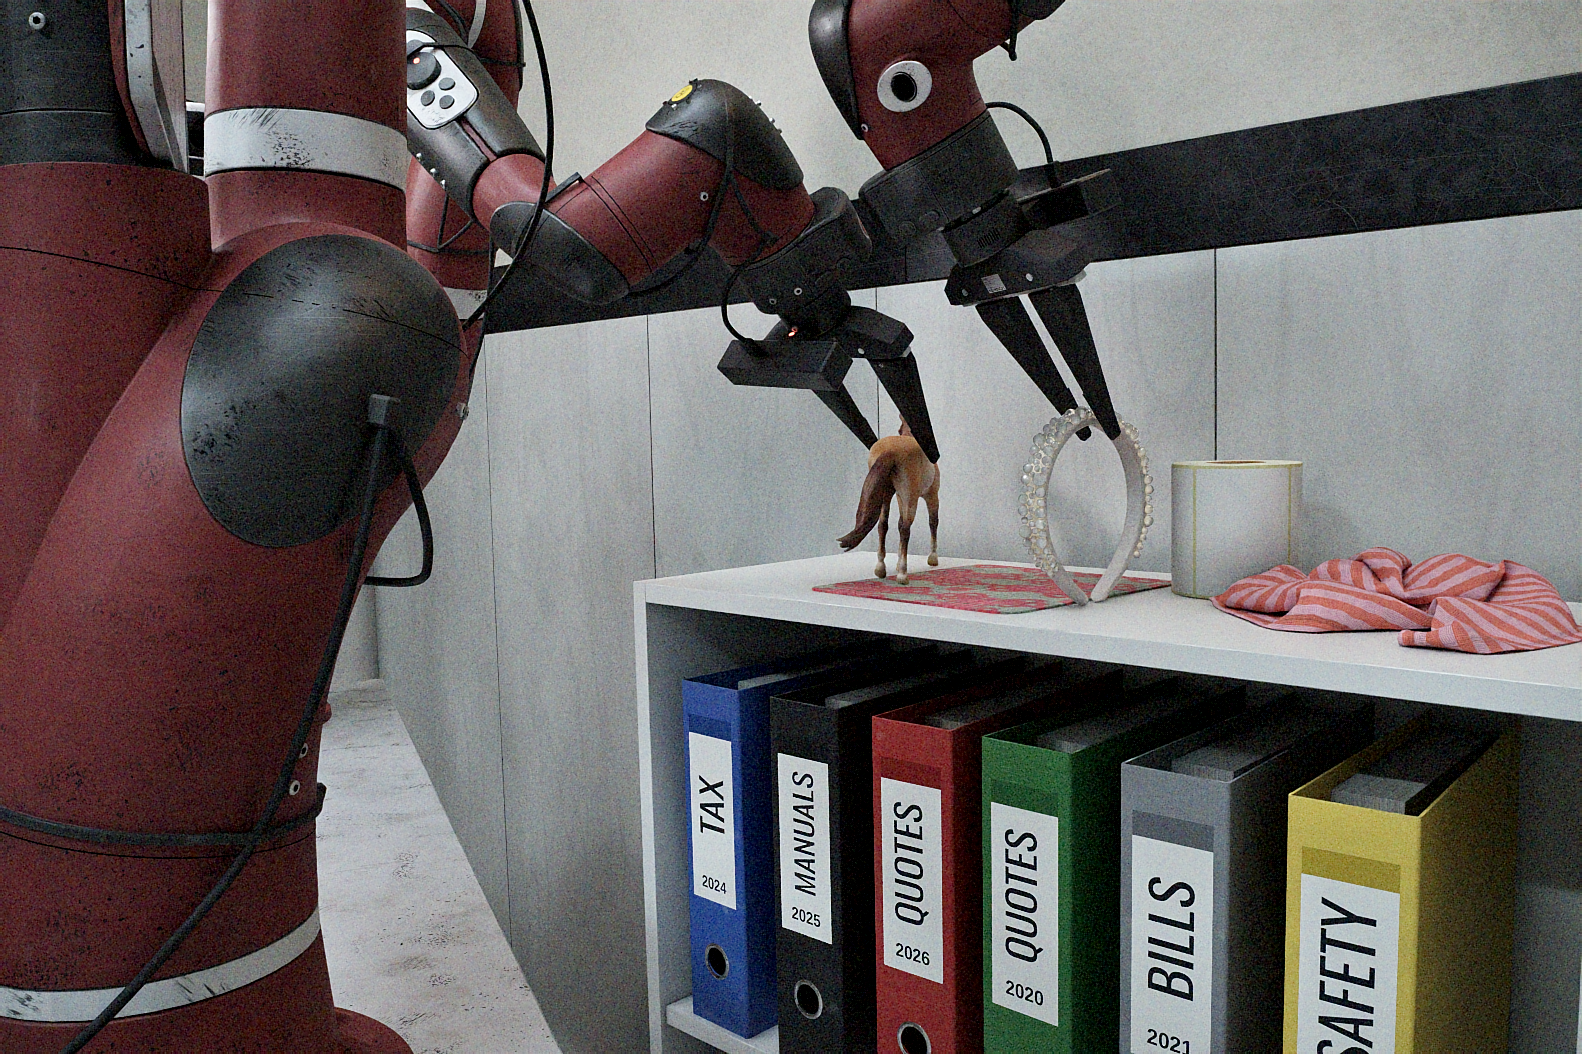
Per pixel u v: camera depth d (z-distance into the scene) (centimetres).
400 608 222.1
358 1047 54.9
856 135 89.2
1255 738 95.1
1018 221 89.8
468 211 97.0
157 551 44.3
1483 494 98.9
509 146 94.9
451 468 206.6
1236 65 110.4
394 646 224.7
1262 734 96.3
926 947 98.2
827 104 144.2
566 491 184.7
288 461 45.7
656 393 168.9
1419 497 102.3
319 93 65.2
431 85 97.4
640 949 180.4
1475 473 99.2
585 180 92.9
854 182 142.3
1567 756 91.5
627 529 175.3
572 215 91.4
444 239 124.9
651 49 164.8
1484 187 97.0
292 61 64.7
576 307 179.8
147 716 44.4
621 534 176.3
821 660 129.3
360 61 66.5
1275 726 98.6
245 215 65.0
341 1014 60.4
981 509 133.2
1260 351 110.8
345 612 47.4
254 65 64.7
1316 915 76.1
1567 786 91.7
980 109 87.2
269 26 64.6
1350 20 103.3
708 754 114.6
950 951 96.7
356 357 47.5
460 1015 63.1
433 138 96.7
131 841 44.6
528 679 195.3
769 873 115.0
